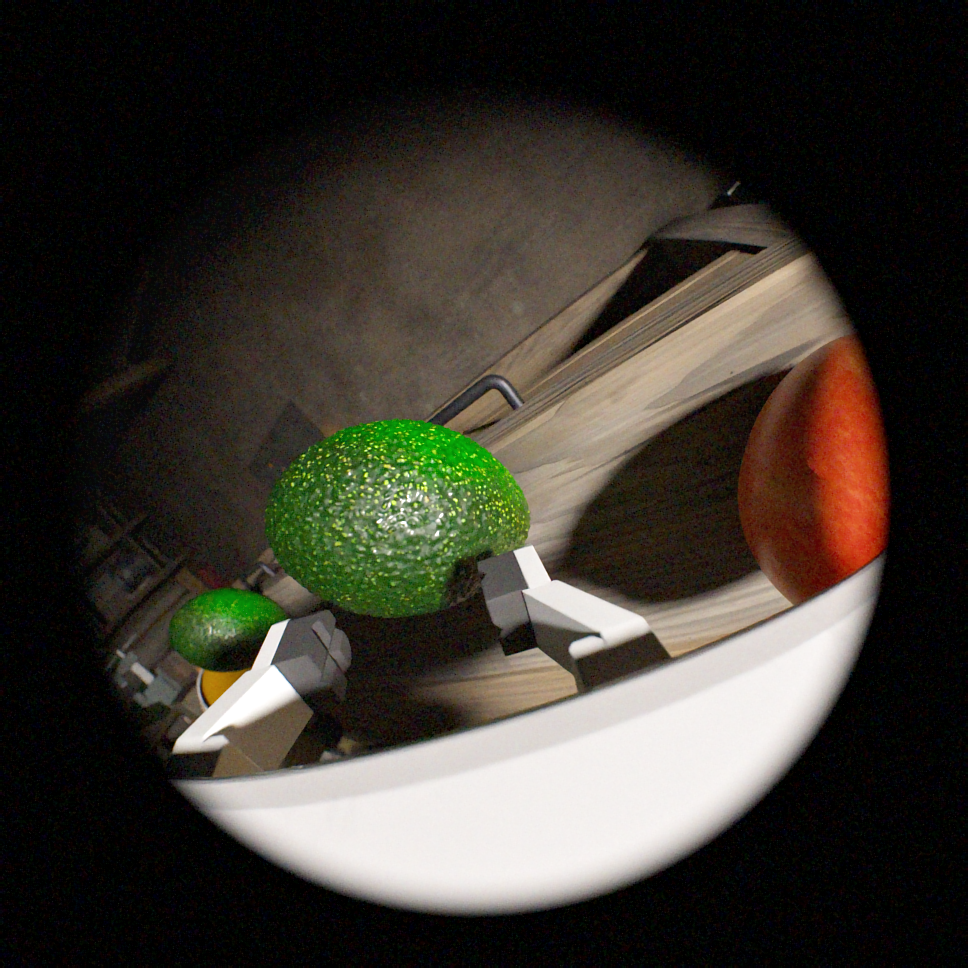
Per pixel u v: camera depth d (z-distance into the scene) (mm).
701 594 166
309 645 78
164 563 2756
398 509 100
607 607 63
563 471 151
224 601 274
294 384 1288
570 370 255
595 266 810
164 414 1648
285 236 974
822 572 67
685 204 677
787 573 77
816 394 70
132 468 2095
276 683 75
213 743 57
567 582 189
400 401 1195
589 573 181
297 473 107
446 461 110
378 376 1165
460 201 809
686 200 671
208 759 54
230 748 58
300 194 890
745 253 189
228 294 1144
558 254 818
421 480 104
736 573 153
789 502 72
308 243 970
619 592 182
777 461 76
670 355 113
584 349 277
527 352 778
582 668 54
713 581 160
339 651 90
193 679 796
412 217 859
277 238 983
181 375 1448
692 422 123
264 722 71
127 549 2328
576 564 180
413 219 862
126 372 1237
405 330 1046
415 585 106
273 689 74
